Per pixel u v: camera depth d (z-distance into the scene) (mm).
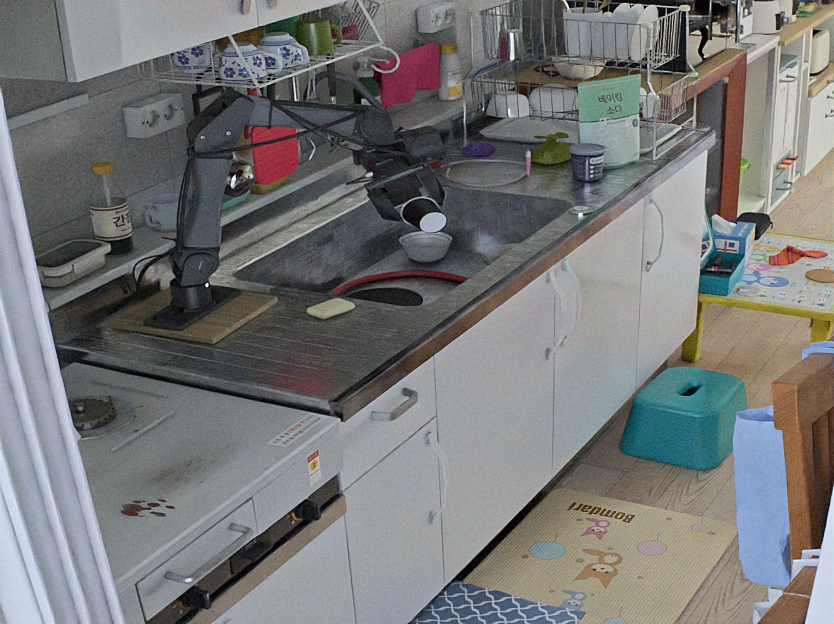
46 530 1114
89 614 1191
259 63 2263
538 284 2563
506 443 2622
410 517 2323
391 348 2166
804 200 5011
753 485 1984
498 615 2647
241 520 1819
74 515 1142
